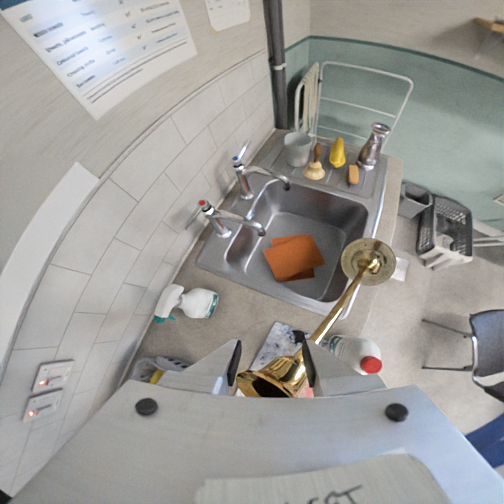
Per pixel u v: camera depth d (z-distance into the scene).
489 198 1.056
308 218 0.912
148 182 0.394
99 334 0.399
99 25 0.141
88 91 0.193
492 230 1.276
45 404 0.252
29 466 0.202
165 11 0.191
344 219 0.797
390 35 0.531
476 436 0.744
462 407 0.882
